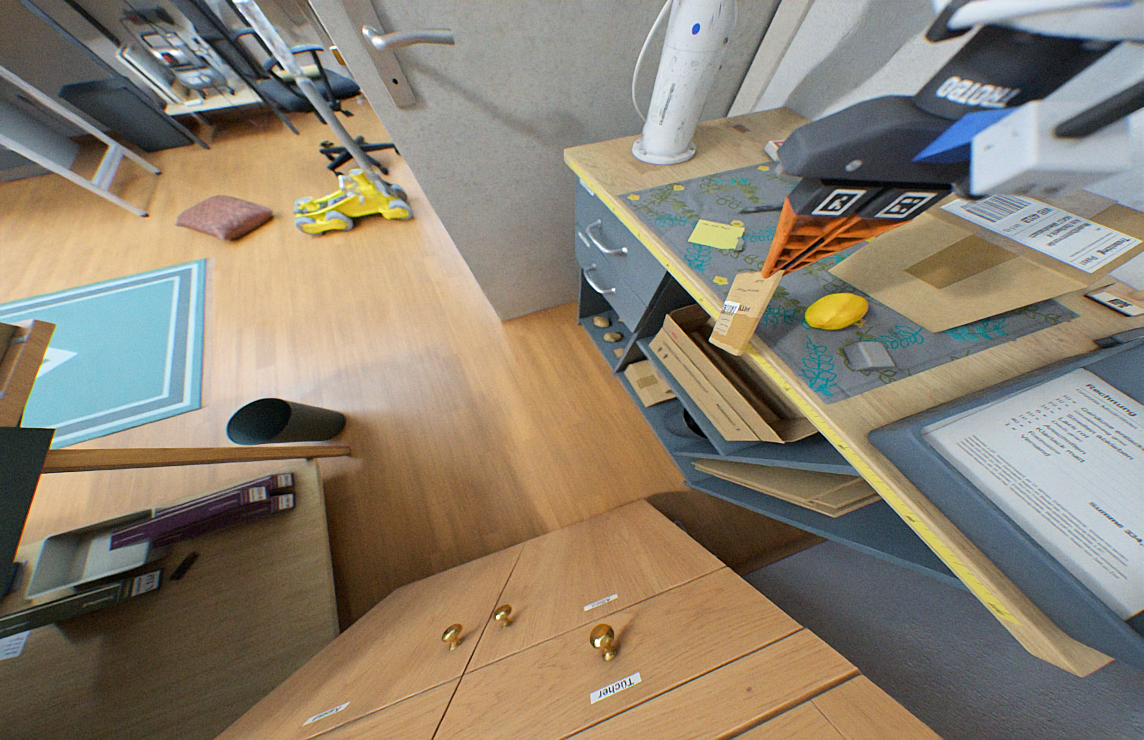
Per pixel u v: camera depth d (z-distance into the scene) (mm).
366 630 622
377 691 404
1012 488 259
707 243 421
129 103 1901
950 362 327
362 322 1390
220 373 1276
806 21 533
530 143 636
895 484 270
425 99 505
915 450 247
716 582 399
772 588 775
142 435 1152
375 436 1132
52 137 2077
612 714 263
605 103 611
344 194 1630
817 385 316
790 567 834
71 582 786
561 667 337
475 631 476
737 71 642
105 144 2227
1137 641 179
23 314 1448
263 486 814
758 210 447
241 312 1433
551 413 1161
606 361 1266
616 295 710
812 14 522
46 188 1967
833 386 315
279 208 1815
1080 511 250
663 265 436
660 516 729
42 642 732
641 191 483
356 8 388
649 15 501
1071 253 256
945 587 613
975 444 278
